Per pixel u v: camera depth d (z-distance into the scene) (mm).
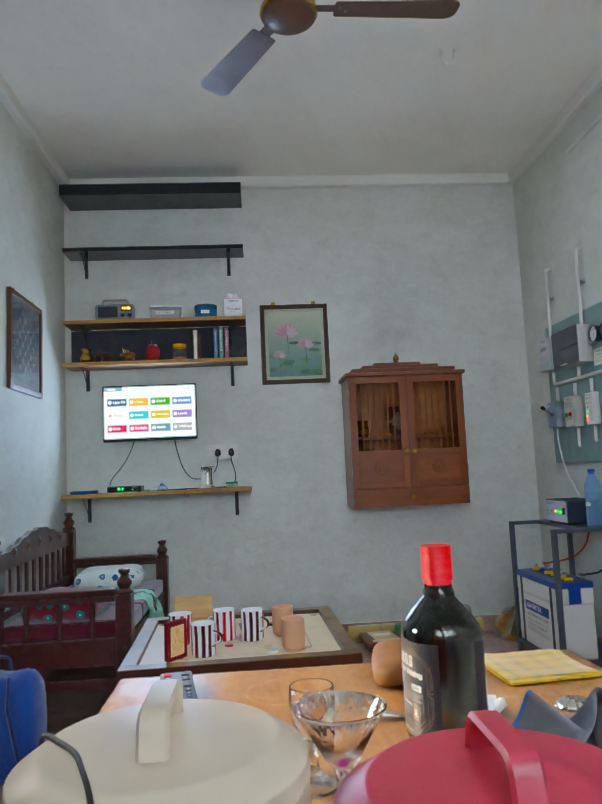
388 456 4074
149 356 4242
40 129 3759
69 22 2890
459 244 4575
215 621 2383
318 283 4479
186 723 550
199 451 4310
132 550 4218
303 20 2340
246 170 4389
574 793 441
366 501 4031
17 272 3483
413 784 466
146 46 3076
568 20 3028
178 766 477
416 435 4245
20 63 3158
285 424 4366
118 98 3487
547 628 3451
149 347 4253
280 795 469
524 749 440
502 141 4151
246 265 4458
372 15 2426
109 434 4221
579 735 729
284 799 472
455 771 478
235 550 4262
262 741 517
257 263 4465
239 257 4453
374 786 469
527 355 4514
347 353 4443
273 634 2443
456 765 487
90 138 3884
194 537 4253
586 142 3632
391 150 4203
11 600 2806
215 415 4341
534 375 4414
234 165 4310
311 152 4181
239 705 600
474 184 4604
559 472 4105
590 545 3755
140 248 4217
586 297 3695
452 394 4299
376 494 4039
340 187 4553
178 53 3138
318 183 4504
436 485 4070
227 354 4208
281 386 4390
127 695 1009
